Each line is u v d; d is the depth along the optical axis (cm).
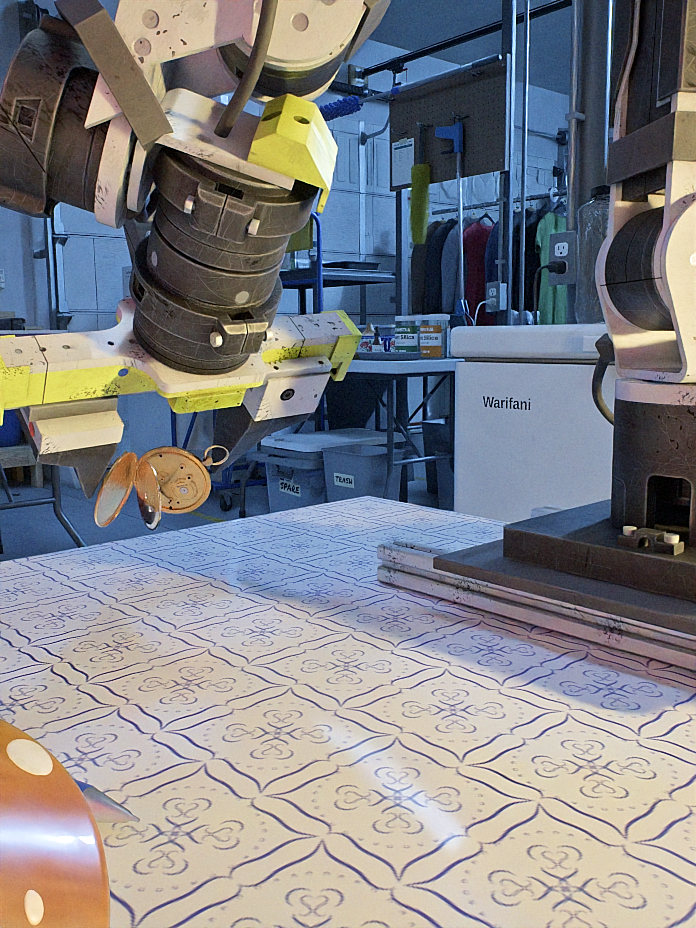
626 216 40.3
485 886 21.0
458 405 162.0
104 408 39.8
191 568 49.9
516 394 151.4
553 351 144.2
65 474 486.7
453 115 349.3
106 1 525.7
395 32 644.7
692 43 34.0
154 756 27.6
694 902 20.3
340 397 464.8
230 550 54.0
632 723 29.6
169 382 38.0
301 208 34.1
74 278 525.3
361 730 29.3
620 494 39.9
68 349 37.3
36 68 31.2
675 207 35.2
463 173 356.8
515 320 373.6
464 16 613.6
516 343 149.8
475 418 159.1
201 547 54.8
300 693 32.3
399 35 651.3
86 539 363.4
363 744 28.3
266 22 30.8
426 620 40.4
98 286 535.5
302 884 21.1
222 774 26.4
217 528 60.2
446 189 720.2
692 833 23.1
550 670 34.3
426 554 44.4
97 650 37.0
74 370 37.3
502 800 24.8
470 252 607.4
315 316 45.2
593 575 37.6
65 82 31.4
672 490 39.1
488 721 29.8
